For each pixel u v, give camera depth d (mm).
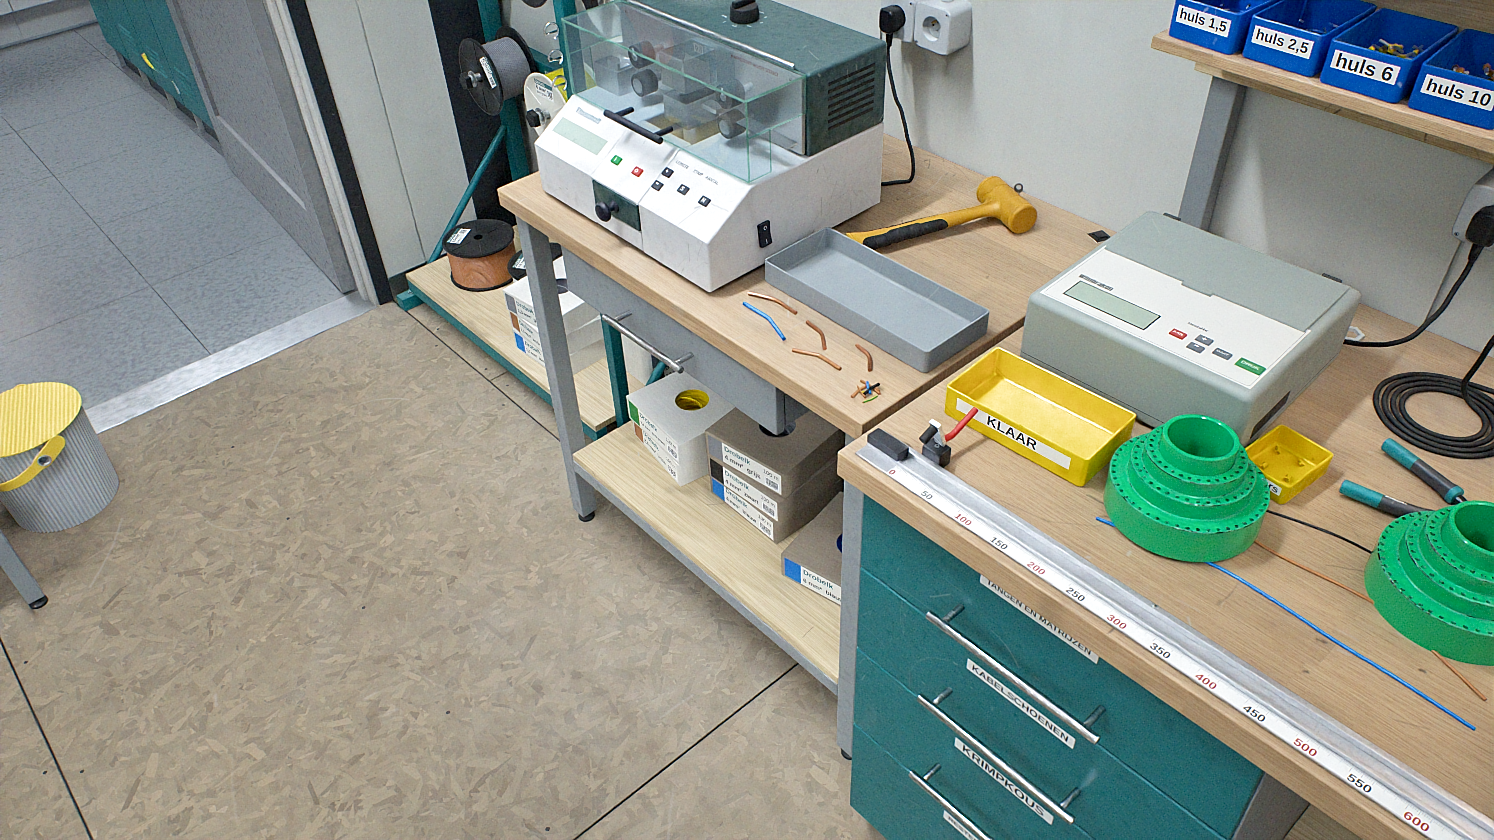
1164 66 1585
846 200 1784
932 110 1962
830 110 1654
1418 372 1391
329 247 3144
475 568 2409
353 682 2190
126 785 2032
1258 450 1288
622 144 1775
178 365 3019
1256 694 1037
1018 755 1388
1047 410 1369
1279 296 1342
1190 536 1148
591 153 1799
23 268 3438
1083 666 1204
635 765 2025
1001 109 1844
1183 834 1208
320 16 2702
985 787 1488
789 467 2028
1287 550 1183
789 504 2074
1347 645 1087
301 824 1959
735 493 2153
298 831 1949
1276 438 1304
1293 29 1235
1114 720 1207
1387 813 951
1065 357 1377
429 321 3132
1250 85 1446
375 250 3105
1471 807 939
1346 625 1105
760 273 1723
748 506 2149
